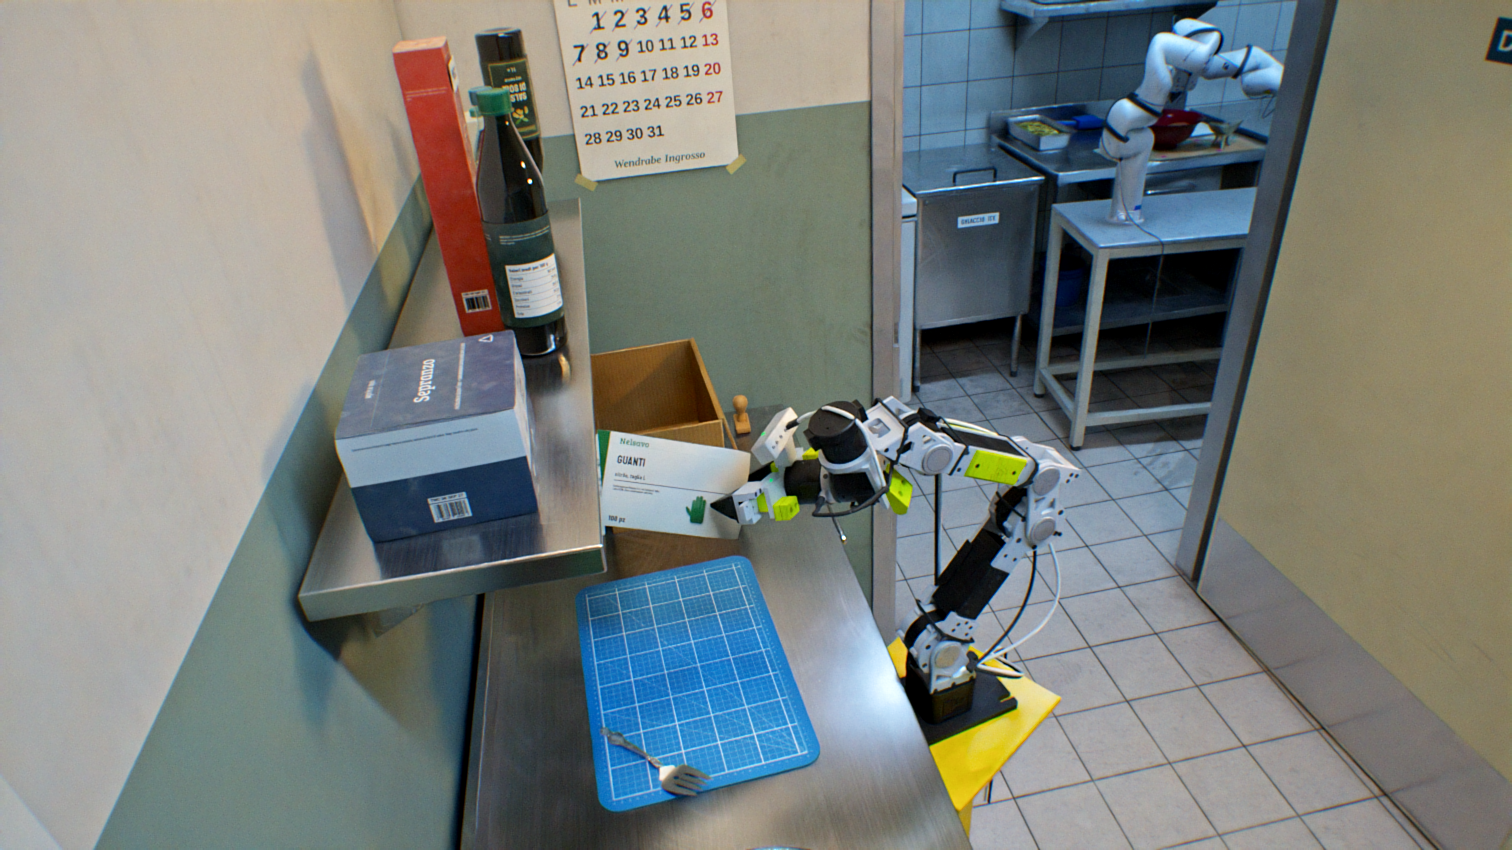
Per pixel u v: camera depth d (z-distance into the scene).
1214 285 3.936
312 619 0.743
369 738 0.866
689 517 1.179
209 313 0.669
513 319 1.042
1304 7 1.920
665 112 1.681
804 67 1.691
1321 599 2.146
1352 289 1.903
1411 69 1.677
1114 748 2.215
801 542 1.595
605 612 1.472
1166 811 2.059
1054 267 3.358
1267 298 2.220
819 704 1.285
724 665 1.356
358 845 0.794
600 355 1.832
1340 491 2.032
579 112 1.653
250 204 0.777
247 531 0.677
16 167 0.469
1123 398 3.613
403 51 0.953
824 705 1.282
